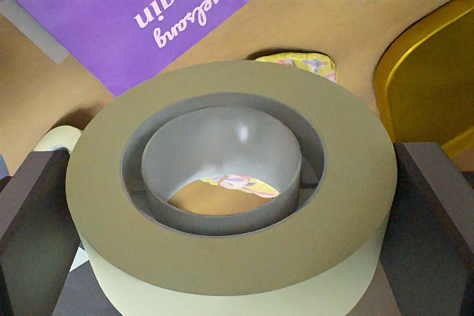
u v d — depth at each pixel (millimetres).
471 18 319
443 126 394
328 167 88
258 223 88
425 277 74
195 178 117
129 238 87
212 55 282
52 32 231
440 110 378
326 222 81
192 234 85
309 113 97
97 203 94
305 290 77
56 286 98
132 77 263
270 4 270
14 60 247
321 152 92
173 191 116
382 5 294
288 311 80
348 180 85
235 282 78
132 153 105
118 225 90
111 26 238
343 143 91
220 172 117
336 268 77
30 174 96
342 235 79
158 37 250
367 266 84
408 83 345
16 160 292
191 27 252
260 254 80
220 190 370
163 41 253
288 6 274
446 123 393
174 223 93
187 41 257
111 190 95
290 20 281
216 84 108
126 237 88
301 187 97
